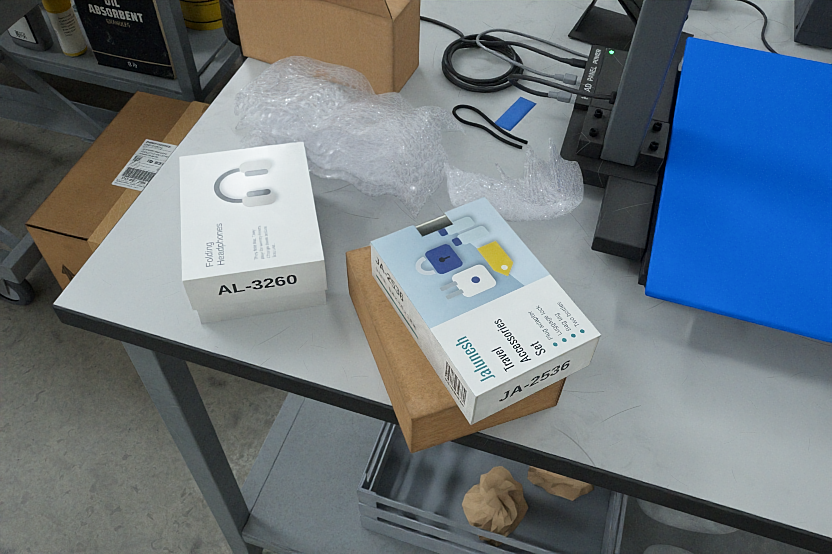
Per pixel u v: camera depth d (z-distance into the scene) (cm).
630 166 81.5
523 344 57.9
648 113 75.6
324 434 136.7
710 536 126.4
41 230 150.8
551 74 92.5
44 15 218.8
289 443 135.4
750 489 62.5
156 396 90.0
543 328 58.9
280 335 71.1
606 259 78.0
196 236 69.2
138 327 71.3
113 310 72.5
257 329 71.5
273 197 72.6
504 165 86.6
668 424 66.1
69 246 152.3
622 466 63.5
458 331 58.5
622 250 75.2
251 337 70.9
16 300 178.5
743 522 62.1
